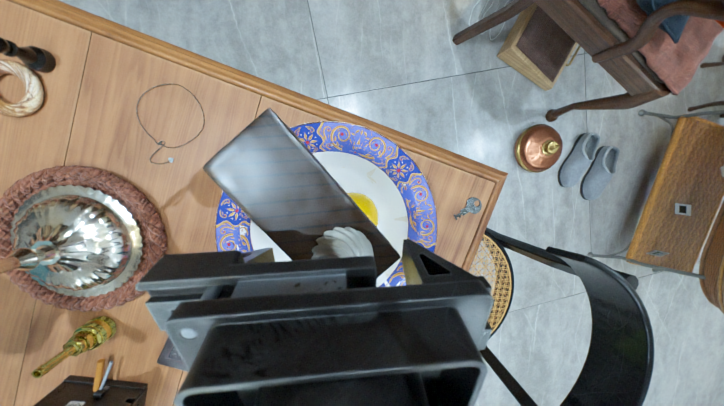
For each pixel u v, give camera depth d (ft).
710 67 3.997
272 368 0.213
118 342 1.072
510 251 4.055
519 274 4.140
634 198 4.192
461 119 3.629
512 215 3.962
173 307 0.309
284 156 0.464
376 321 0.253
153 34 3.012
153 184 0.996
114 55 0.915
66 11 0.887
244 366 0.215
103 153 0.958
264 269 0.306
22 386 1.051
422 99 3.518
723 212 2.931
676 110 4.039
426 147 1.121
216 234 0.860
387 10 3.289
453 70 3.510
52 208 0.874
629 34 2.250
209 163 0.452
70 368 1.064
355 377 0.212
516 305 4.224
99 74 0.918
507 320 4.248
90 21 0.900
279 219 0.477
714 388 5.112
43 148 0.932
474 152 3.728
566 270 1.738
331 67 3.310
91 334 0.967
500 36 3.519
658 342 4.738
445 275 0.407
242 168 0.459
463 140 3.680
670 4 1.822
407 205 0.980
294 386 0.216
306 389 0.210
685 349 4.850
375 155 0.906
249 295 0.280
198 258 0.325
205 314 0.248
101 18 0.919
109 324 1.027
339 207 0.487
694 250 3.900
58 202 0.880
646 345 1.418
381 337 0.238
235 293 0.283
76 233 0.879
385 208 1.076
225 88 0.976
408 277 0.481
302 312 0.254
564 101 3.781
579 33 2.411
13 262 0.741
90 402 0.992
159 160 0.985
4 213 0.903
